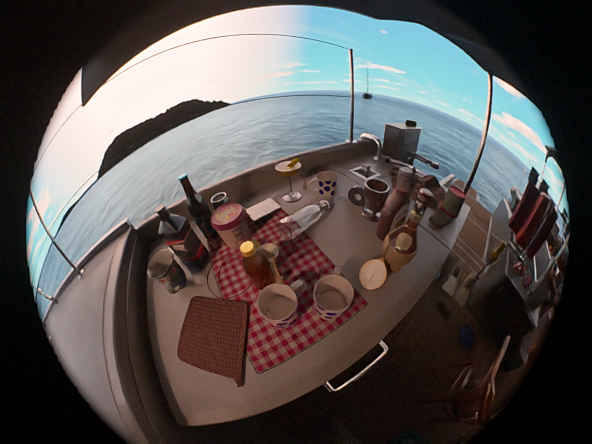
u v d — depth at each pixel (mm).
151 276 338
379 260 397
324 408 707
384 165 895
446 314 1007
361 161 936
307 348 318
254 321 370
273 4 203
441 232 503
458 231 496
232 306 391
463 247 1983
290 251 512
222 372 269
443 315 1011
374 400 686
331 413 666
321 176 698
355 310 370
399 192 396
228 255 519
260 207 646
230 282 450
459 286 1147
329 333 338
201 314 375
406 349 915
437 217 526
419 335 963
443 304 1080
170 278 367
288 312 376
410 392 646
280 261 490
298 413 691
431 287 1229
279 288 367
